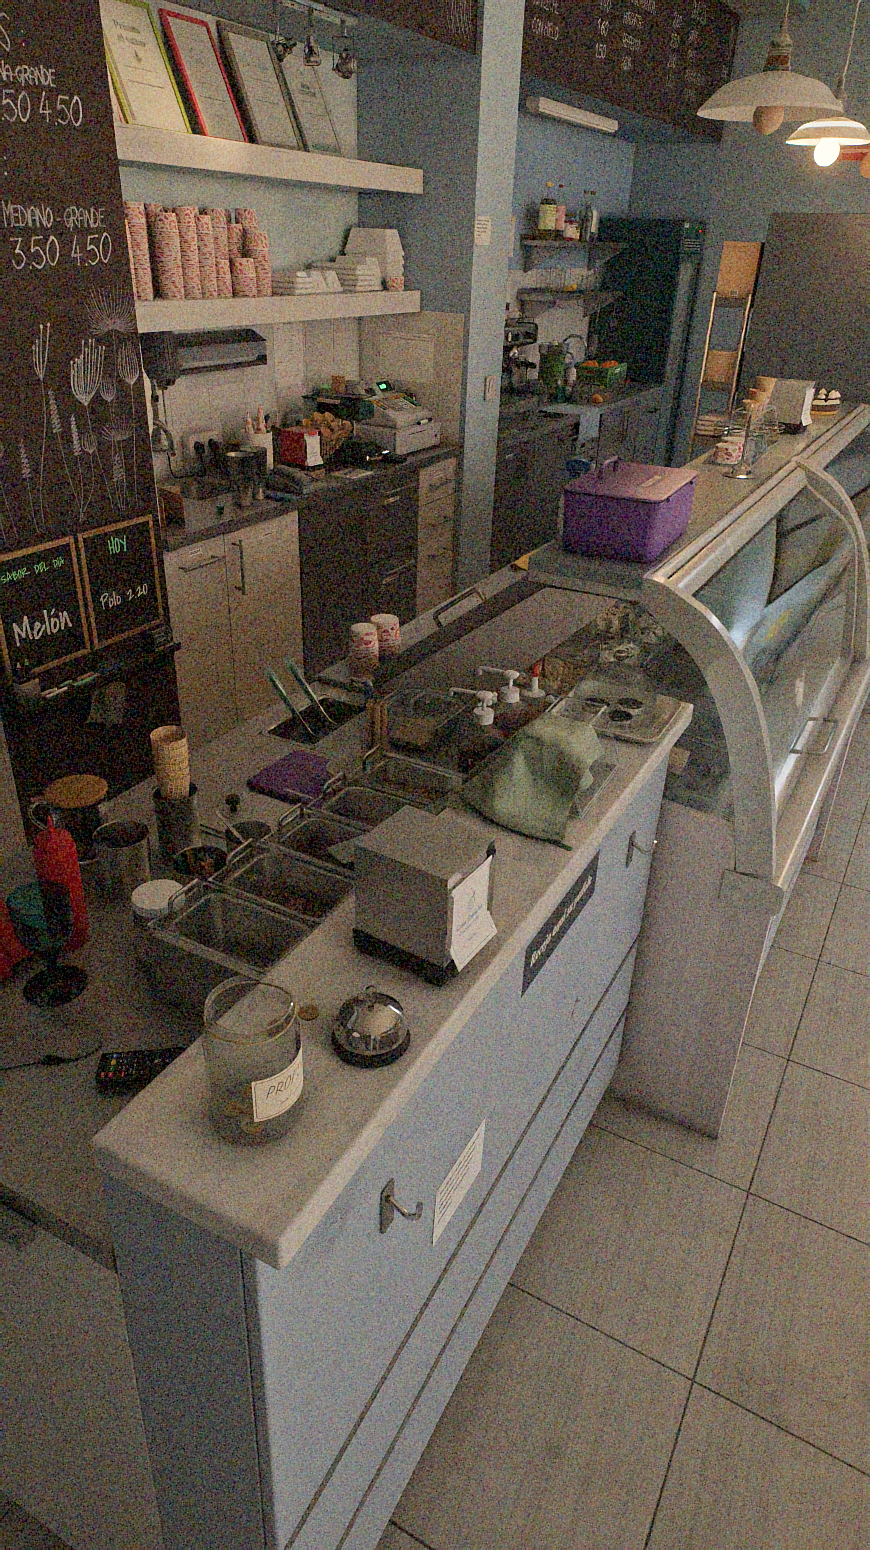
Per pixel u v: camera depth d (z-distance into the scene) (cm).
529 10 430.1
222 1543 116.6
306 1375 103.4
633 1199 211.2
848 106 666.1
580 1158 220.0
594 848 143.3
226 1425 102.9
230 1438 103.7
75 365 267.5
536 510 575.7
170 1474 115.9
